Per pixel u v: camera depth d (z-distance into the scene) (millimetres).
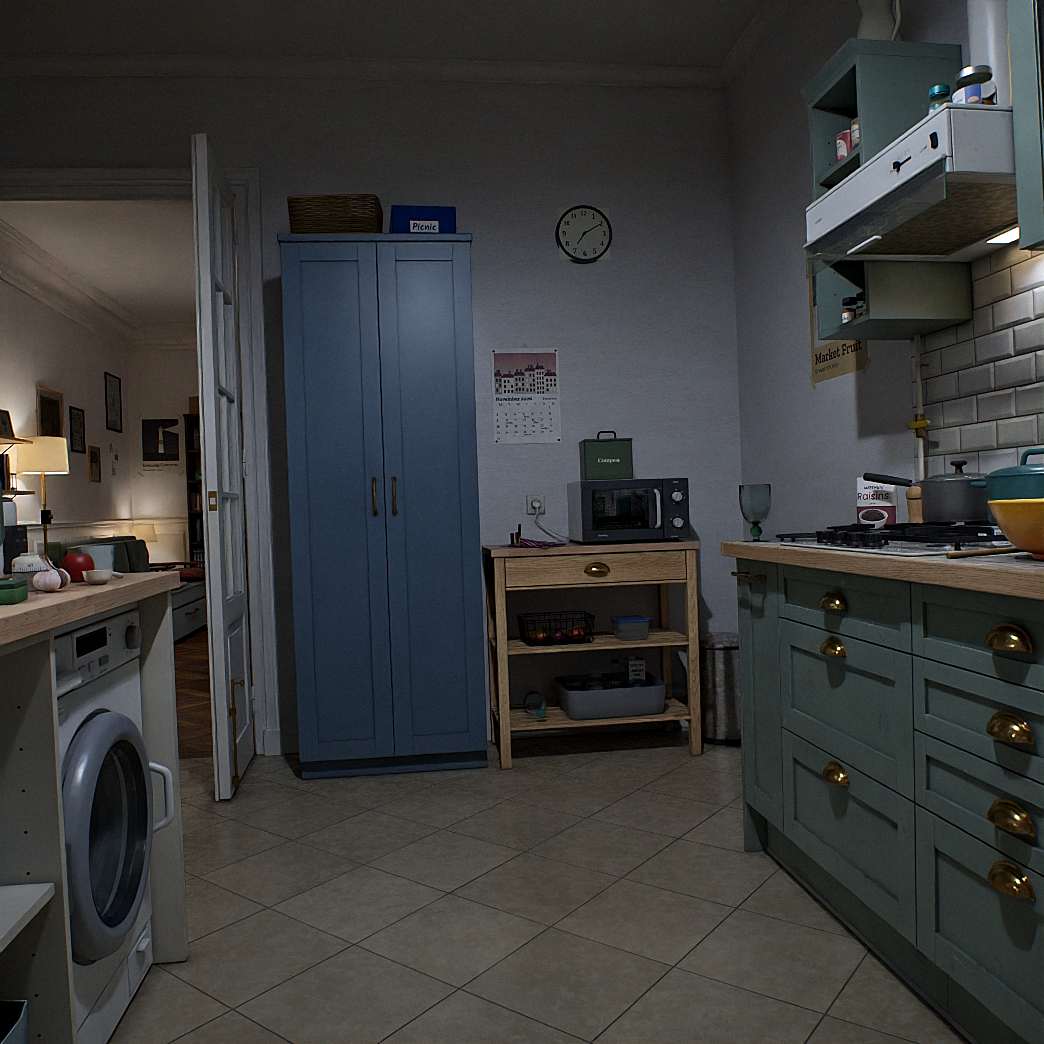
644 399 3888
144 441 8736
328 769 3327
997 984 1390
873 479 2274
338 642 3286
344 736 3292
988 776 1405
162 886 1952
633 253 3876
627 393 3878
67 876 1405
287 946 2024
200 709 4599
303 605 3261
